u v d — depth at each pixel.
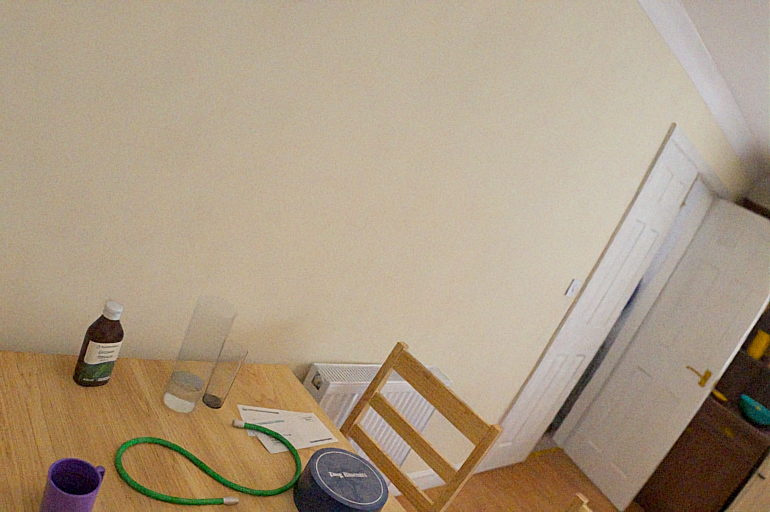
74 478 0.838
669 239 3.805
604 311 2.979
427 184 1.665
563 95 1.840
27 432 0.940
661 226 2.895
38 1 0.876
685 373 3.221
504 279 2.180
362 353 1.882
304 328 1.661
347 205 1.524
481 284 2.100
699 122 2.591
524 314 2.421
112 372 1.218
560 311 2.626
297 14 1.172
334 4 1.209
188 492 1.007
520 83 1.686
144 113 1.088
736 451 3.122
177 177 1.199
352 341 1.820
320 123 1.346
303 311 1.624
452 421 1.535
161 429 1.130
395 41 1.351
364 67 1.338
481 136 1.700
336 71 1.299
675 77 2.240
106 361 1.133
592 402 3.751
